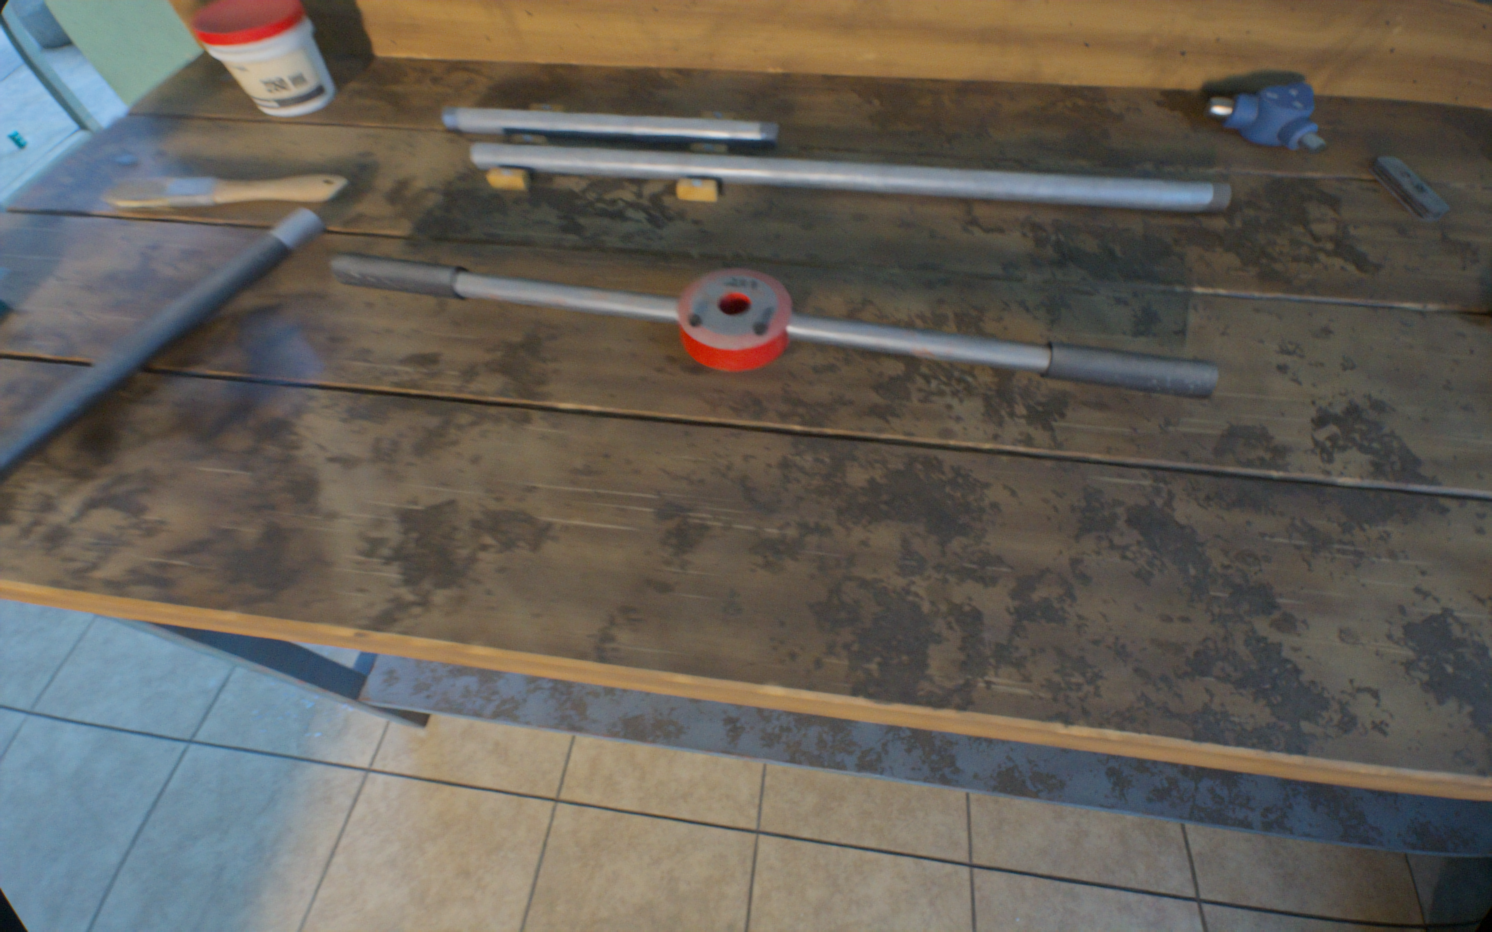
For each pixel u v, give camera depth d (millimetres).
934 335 370
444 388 395
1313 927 896
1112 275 440
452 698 891
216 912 935
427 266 411
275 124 581
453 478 357
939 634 301
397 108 592
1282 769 282
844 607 309
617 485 352
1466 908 893
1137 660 292
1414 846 765
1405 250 447
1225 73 562
